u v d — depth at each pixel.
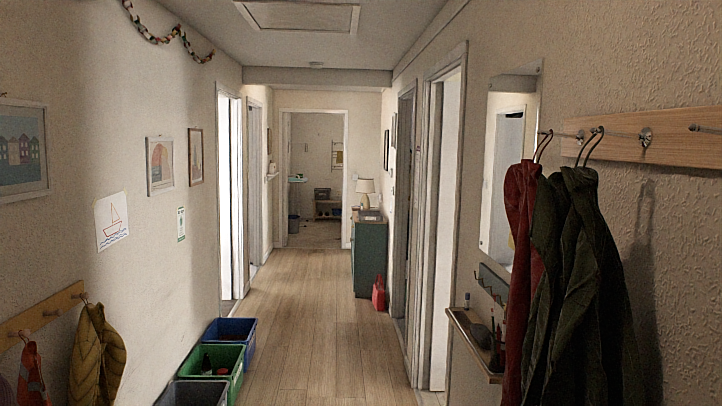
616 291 0.784
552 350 0.788
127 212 2.172
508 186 1.104
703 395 0.674
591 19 1.005
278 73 4.721
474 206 1.862
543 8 1.247
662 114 0.752
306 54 3.989
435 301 3.085
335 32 3.070
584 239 0.780
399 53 3.841
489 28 1.702
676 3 0.744
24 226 1.438
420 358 3.171
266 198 6.511
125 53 2.113
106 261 1.975
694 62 0.705
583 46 1.039
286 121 7.077
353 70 4.754
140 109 2.294
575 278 0.777
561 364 0.796
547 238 0.804
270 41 3.473
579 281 0.776
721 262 0.649
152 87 2.437
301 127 9.646
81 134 1.760
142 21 2.287
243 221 4.924
